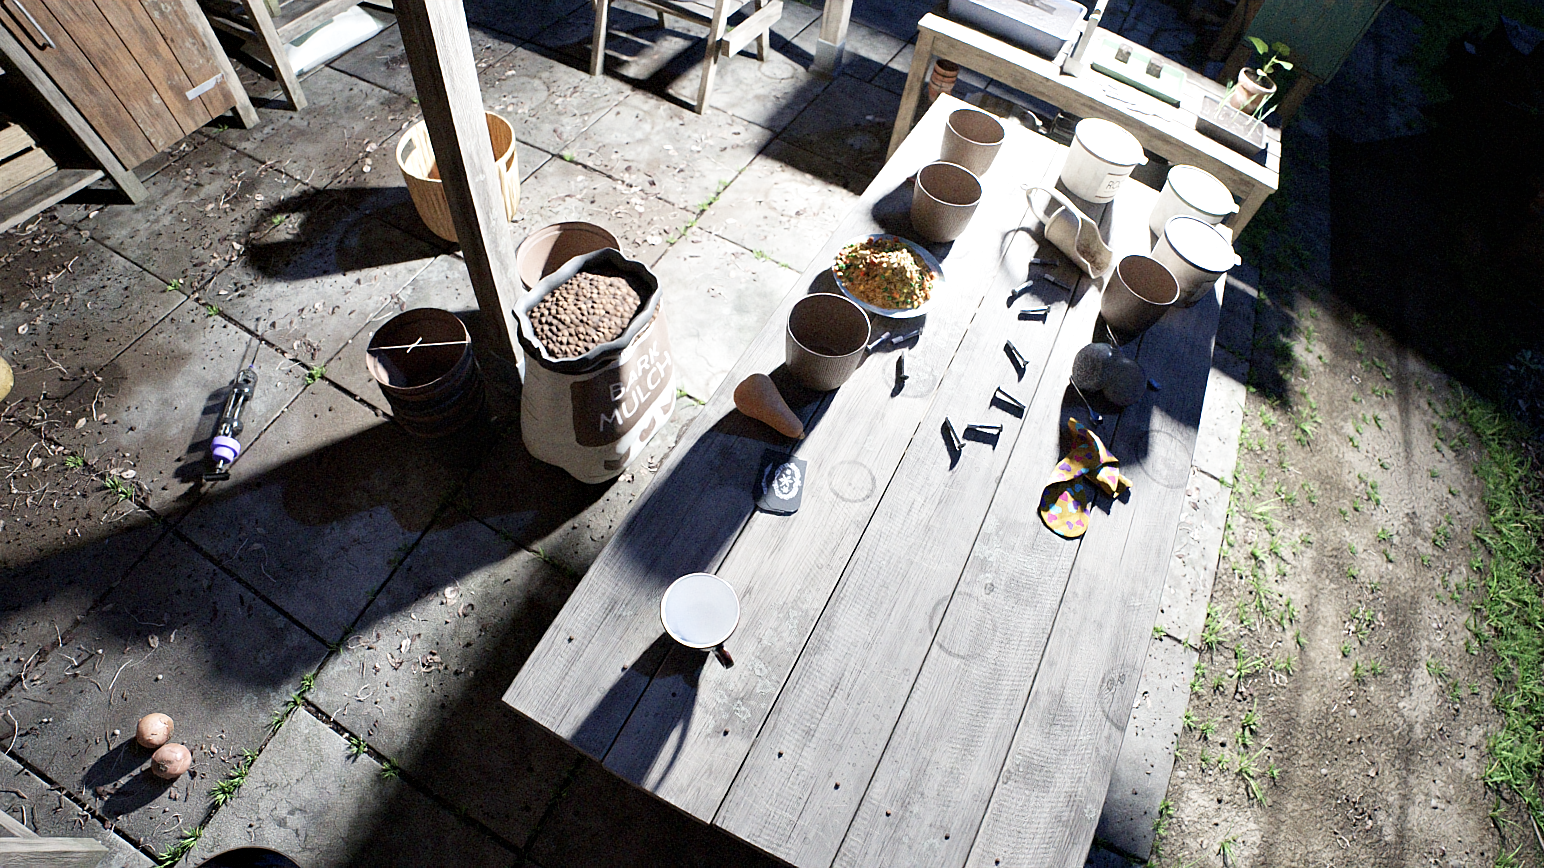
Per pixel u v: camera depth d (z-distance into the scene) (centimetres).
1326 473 234.6
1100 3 197.6
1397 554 223.0
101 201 211.4
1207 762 178.9
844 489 110.8
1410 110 402.2
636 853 149.7
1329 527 223.6
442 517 178.9
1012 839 89.5
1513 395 278.1
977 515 112.1
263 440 180.4
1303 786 178.2
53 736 137.3
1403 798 180.8
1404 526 229.7
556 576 177.0
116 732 139.7
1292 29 228.4
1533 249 307.7
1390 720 191.9
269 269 208.1
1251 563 208.5
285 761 144.5
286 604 161.3
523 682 89.9
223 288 202.0
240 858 112.1
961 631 102.6
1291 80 385.0
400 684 157.8
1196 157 211.1
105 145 197.3
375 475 181.4
